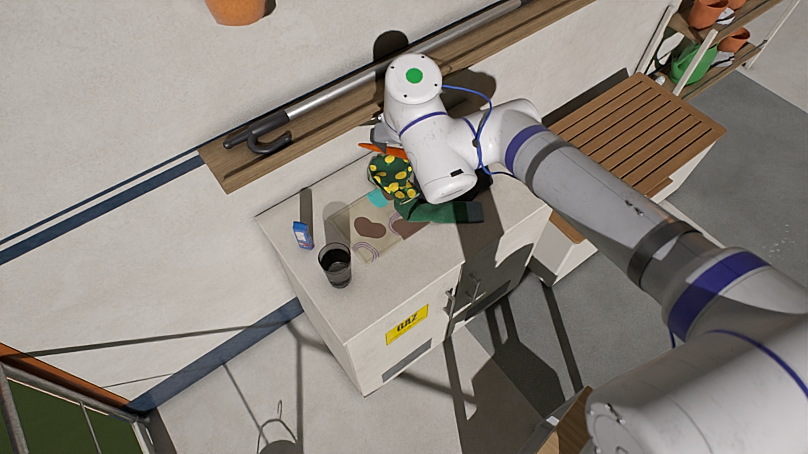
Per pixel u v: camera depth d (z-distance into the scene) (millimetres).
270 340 1930
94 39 794
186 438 1736
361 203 1382
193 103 991
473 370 1865
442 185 815
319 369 1868
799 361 425
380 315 1202
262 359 1889
